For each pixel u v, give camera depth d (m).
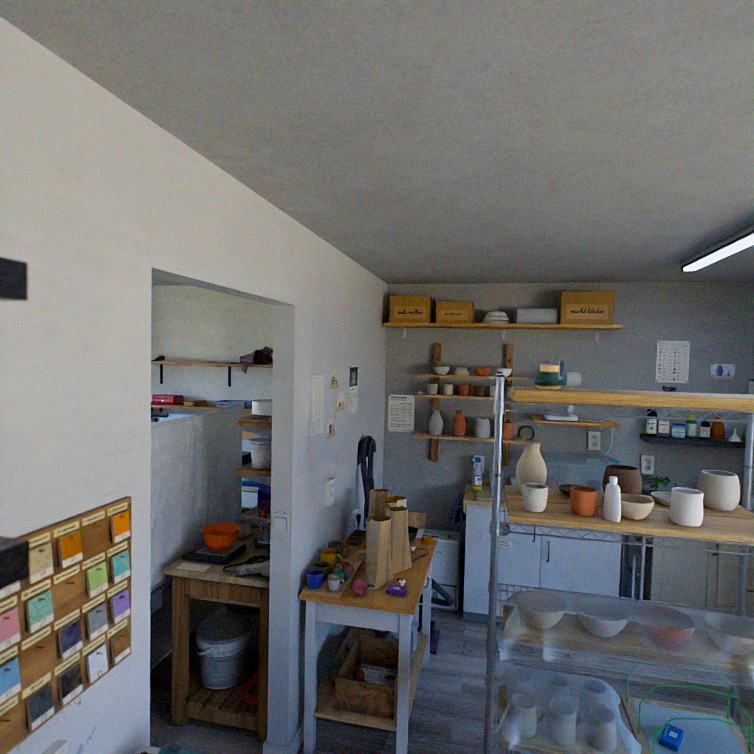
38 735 1.014
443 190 1.754
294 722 2.382
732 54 0.946
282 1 0.833
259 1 0.834
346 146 1.404
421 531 3.893
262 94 1.133
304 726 2.378
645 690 2.902
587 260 2.913
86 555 1.100
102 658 1.141
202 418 2.892
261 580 2.376
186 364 4.194
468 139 1.340
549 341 3.810
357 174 1.619
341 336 2.900
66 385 1.051
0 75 0.892
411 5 0.835
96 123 1.105
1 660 0.915
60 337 1.033
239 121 1.268
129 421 1.237
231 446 3.236
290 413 2.246
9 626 0.916
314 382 2.490
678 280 3.538
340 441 2.949
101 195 1.126
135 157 1.226
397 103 1.159
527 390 1.578
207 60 1.006
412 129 1.290
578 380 3.559
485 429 3.735
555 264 3.058
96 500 1.142
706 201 1.804
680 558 3.309
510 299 3.859
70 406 1.063
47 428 1.010
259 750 2.395
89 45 0.966
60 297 1.030
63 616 1.046
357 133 1.320
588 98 1.116
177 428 2.667
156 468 2.505
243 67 1.028
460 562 3.877
